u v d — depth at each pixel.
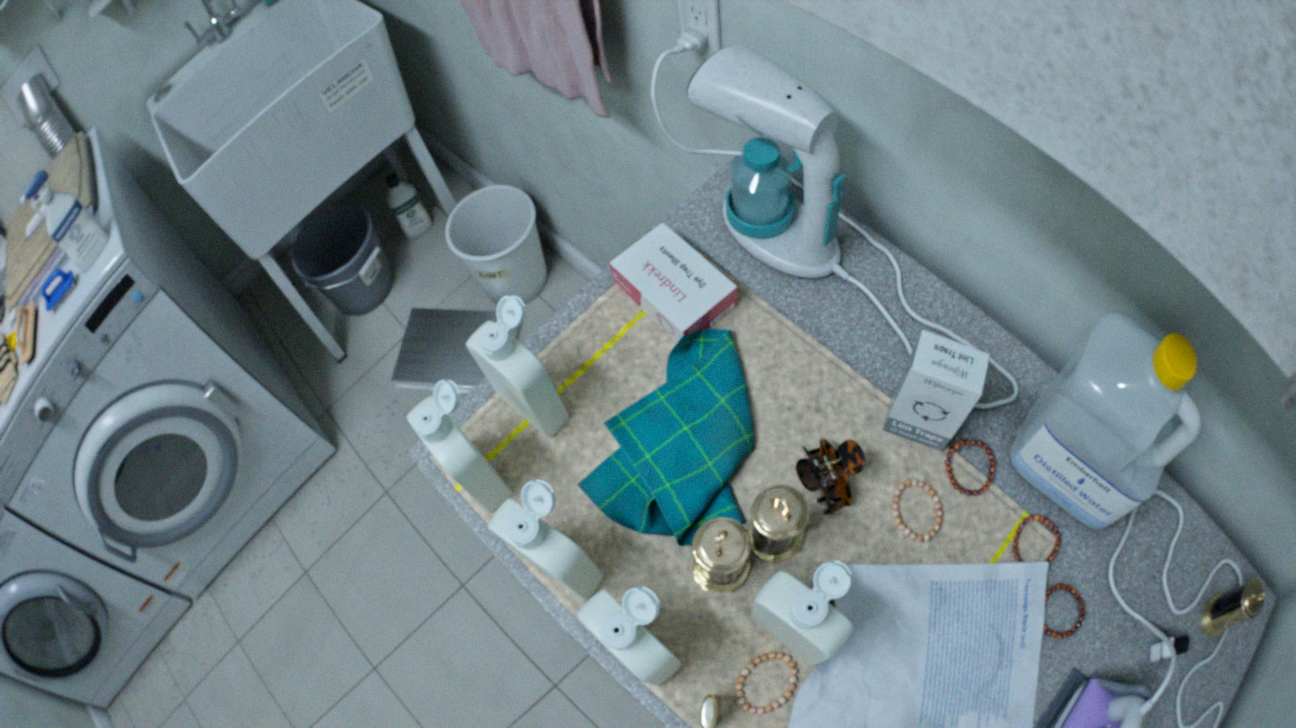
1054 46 0.224
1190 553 0.636
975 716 0.608
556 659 1.542
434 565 1.674
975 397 0.625
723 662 0.673
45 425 0.967
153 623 1.526
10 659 0.951
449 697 1.513
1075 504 0.667
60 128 1.160
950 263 0.843
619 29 1.019
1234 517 0.622
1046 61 0.233
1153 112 0.203
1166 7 0.164
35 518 1.013
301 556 1.708
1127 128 0.220
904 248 0.898
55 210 0.851
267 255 1.547
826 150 0.708
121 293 1.021
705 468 0.752
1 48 0.861
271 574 1.689
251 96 1.619
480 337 0.685
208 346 1.283
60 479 1.056
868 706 0.631
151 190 1.634
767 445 0.777
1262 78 0.141
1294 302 0.181
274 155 1.367
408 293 2.061
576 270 2.016
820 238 0.819
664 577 0.722
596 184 1.520
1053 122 0.253
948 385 0.630
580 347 0.857
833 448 0.728
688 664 0.676
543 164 1.667
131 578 1.384
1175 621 0.601
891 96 0.721
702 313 0.814
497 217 1.947
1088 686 0.560
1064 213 0.631
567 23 0.933
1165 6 0.164
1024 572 0.665
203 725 1.471
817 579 0.548
